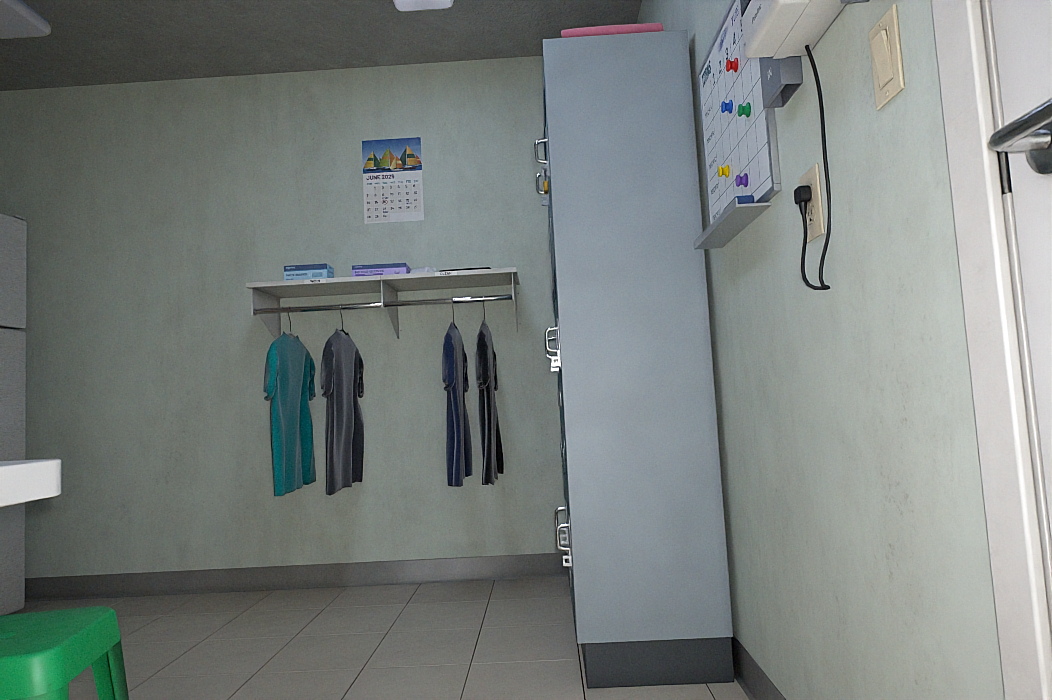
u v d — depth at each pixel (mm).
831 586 1218
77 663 1110
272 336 3177
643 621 1856
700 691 1798
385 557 3082
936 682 894
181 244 3225
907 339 919
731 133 1632
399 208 3206
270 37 2966
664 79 1975
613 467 1891
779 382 1430
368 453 3121
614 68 1981
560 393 2189
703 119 1886
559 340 1969
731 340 1775
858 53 1011
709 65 1795
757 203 1413
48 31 2756
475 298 2858
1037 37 658
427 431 3122
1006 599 723
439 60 3241
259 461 3133
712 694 1780
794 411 1352
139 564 3112
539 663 2048
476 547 3074
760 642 1667
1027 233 686
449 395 2675
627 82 1977
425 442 3118
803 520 1336
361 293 3169
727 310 1798
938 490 865
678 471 1885
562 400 2015
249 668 2133
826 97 1128
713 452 1887
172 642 2422
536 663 2050
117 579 3105
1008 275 708
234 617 2685
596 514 1882
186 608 2850
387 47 3099
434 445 3116
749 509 1697
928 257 859
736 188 1616
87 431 3167
